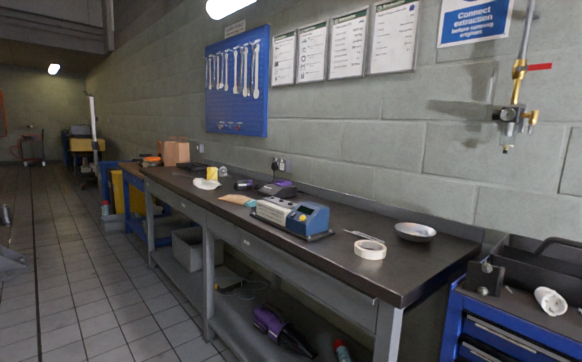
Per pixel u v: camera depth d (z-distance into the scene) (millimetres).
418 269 893
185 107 3155
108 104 6110
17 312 1985
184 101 3161
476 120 1117
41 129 7789
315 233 1120
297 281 1101
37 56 6016
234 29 2305
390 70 1353
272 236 1140
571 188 934
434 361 1322
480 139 1112
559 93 936
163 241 2856
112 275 2506
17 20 4722
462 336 754
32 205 4323
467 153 1149
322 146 1719
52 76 7757
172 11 3194
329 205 1580
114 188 3783
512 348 682
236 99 2319
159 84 3701
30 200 4565
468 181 1157
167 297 2231
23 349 1677
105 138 6669
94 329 1860
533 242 936
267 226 1210
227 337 1618
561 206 956
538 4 956
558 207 962
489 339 717
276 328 1555
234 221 1353
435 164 1244
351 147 1563
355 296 899
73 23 5174
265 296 2020
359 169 1537
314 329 1713
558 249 894
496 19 1040
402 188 1366
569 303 700
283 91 1936
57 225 3583
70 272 2524
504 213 1075
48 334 1800
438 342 1301
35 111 7654
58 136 8041
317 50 1676
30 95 7541
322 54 1650
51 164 7958
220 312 1828
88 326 1884
